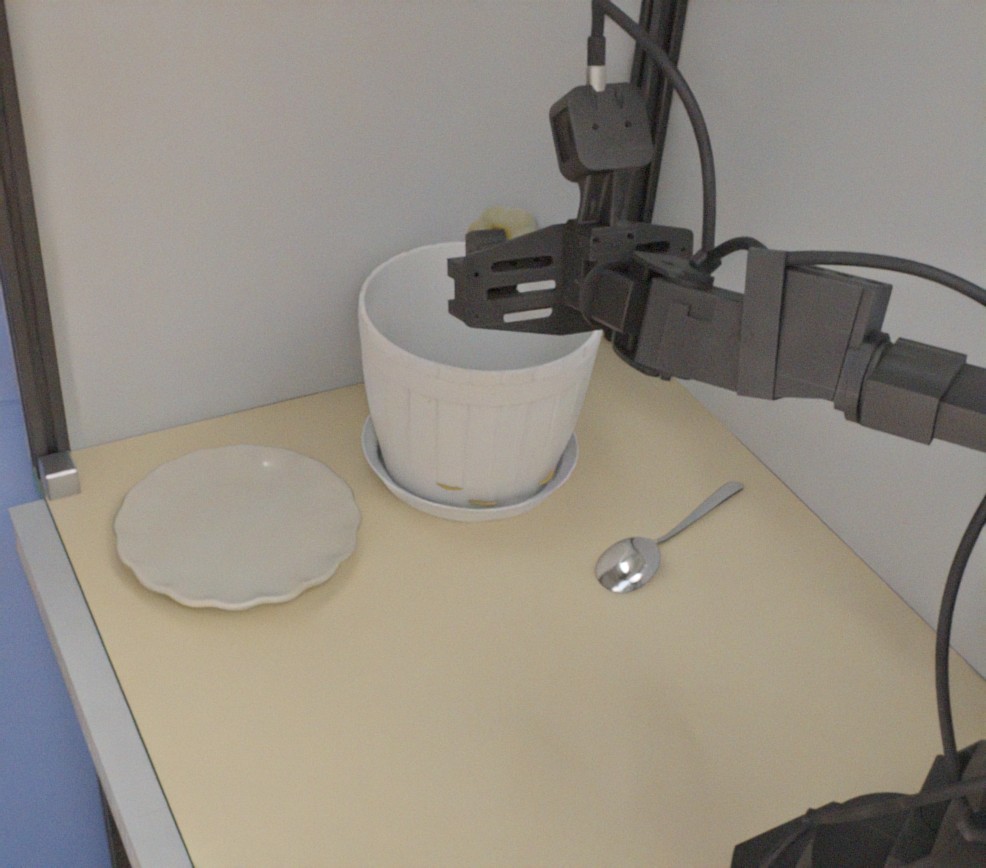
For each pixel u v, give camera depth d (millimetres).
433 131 1183
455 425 1083
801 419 1190
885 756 995
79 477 1177
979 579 1040
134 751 957
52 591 1073
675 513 1193
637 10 1208
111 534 1124
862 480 1136
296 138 1125
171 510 1132
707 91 1198
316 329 1250
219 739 966
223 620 1057
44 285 1064
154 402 1214
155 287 1146
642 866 908
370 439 1213
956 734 1016
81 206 1072
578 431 1276
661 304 696
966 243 972
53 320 1120
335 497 1150
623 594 1109
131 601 1066
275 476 1172
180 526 1117
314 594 1085
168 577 1066
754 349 667
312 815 922
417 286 1206
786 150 1122
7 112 971
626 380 1346
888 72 1000
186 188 1105
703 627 1086
